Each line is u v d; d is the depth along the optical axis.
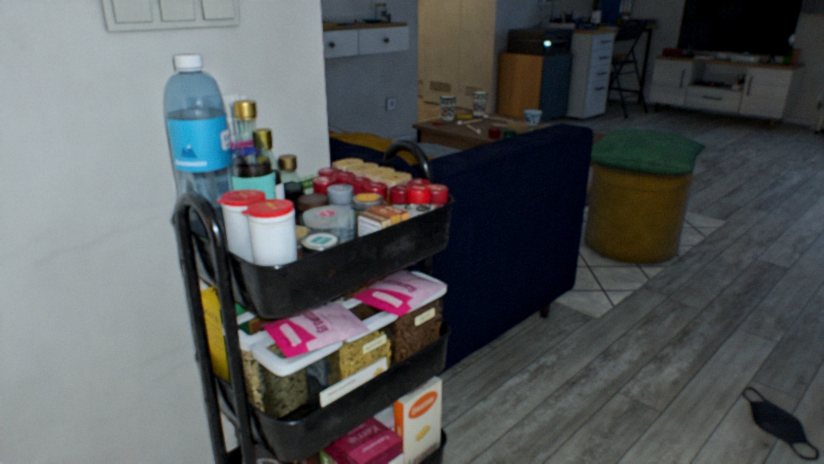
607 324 2.059
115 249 0.995
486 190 1.497
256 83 1.096
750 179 3.597
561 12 5.434
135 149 0.972
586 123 5.029
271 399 0.995
